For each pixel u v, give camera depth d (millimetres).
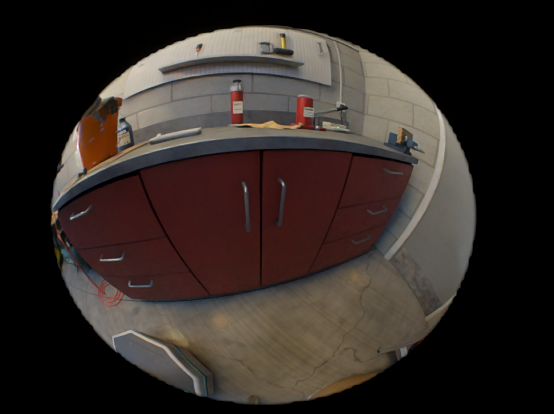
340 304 756
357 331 572
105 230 310
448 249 413
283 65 522
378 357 327
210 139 268
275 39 324
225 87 590
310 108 512
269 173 372
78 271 617
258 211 442
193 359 396
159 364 224
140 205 316
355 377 202
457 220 342
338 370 351
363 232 753
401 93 401
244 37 282
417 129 485
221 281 653
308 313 731
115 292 667
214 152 287
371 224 728
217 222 426
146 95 446
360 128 960
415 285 666
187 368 268
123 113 449
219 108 674
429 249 594
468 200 205
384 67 286
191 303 760
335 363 409
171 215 366
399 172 468
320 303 780
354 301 757
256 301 809
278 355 512
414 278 694
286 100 727
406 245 811
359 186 497
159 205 336
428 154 490
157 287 572
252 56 400
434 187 515
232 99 559
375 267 958
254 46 374
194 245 459
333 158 390
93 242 310
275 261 652
